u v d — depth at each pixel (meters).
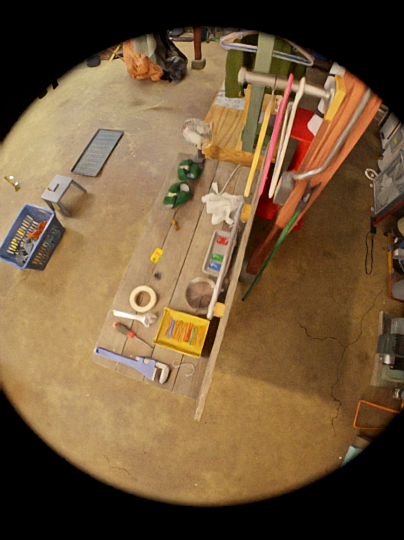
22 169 2.322
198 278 0.943
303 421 1.505
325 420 1.500
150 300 0.929
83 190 2.129
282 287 1.839
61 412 1.521
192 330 0.896
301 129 1.274
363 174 2.234
